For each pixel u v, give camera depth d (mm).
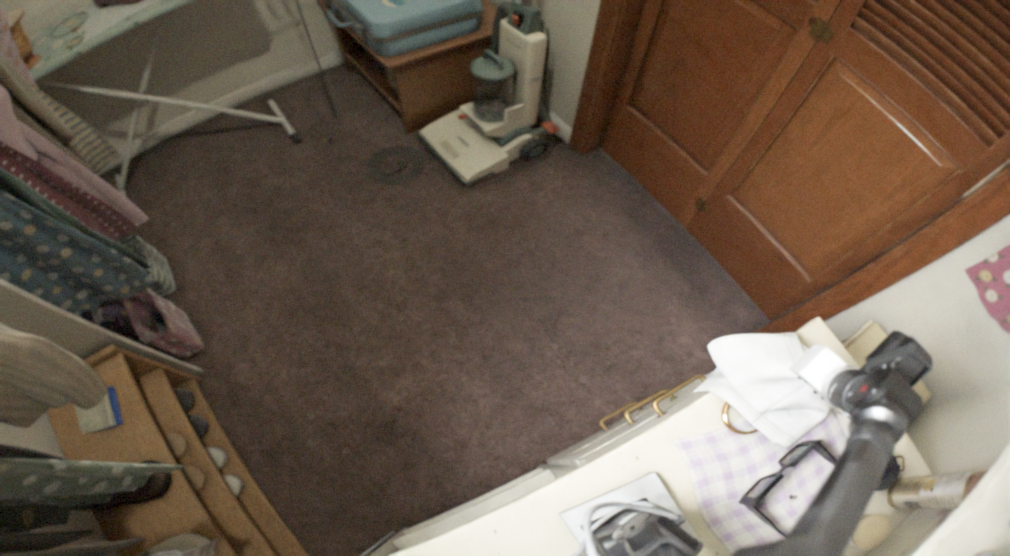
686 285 1728
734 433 709
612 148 1871
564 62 1639
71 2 1173
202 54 1737
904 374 425
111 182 1929
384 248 1785
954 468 671
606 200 1864
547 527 659
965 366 886
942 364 956
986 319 786
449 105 1944
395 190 1881
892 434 357
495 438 1525
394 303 1704
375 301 1707
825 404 682
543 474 1204
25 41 972
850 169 1021
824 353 538
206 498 1179
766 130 1183
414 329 1668
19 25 917
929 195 854
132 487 671
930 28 617
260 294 1716
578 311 1692
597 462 698
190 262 1766
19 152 757
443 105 1926
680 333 1659
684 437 710
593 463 698
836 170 1062
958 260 803
